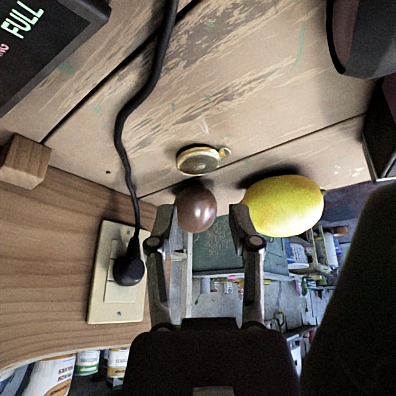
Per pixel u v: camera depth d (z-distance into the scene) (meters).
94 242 0.283
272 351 0.074
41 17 0.085
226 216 1.589
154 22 0.125
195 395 0.063
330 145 0.230
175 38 0.134
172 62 0.149
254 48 0.140
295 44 0.136
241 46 0.139
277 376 0.067
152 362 0.071
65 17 0.086
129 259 0.282
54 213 0.255
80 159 0.253
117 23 0.125
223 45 0.138
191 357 0.072
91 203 0.292
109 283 0.278
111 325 0.275
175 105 0.183
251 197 0.267
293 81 0.161
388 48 0.083
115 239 0.299
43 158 0.224
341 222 3.439
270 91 0.170
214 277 1.671
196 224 0.285
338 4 0.101
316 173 0.282
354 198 2.610
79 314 0.249
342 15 0.097
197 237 1.692
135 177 0.291
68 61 0.145
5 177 0.213
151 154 0.244
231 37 0.133
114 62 0.148
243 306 0.105
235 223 0.145
